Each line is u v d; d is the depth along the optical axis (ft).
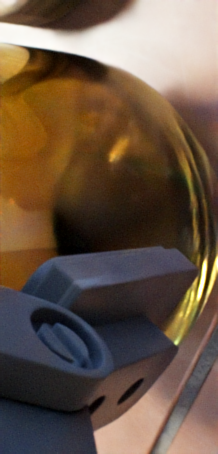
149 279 0.347
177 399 0.640
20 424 0.247
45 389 0.256
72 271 0.301
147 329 0.366
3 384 0.248
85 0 0.656
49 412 0.262
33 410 0.258
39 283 0.301
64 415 0.266
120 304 0.341
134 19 0.625
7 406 0.251
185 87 0.599
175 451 0.644
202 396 0.620
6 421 0.244
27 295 0.281
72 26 0.669
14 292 0.277
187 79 0.597
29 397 0.255
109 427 0.690
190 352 0.623
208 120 0.589
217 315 0.603
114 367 0.316
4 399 0.253
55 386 0.256
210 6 0.577
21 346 0.250
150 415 0.657
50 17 0.659
